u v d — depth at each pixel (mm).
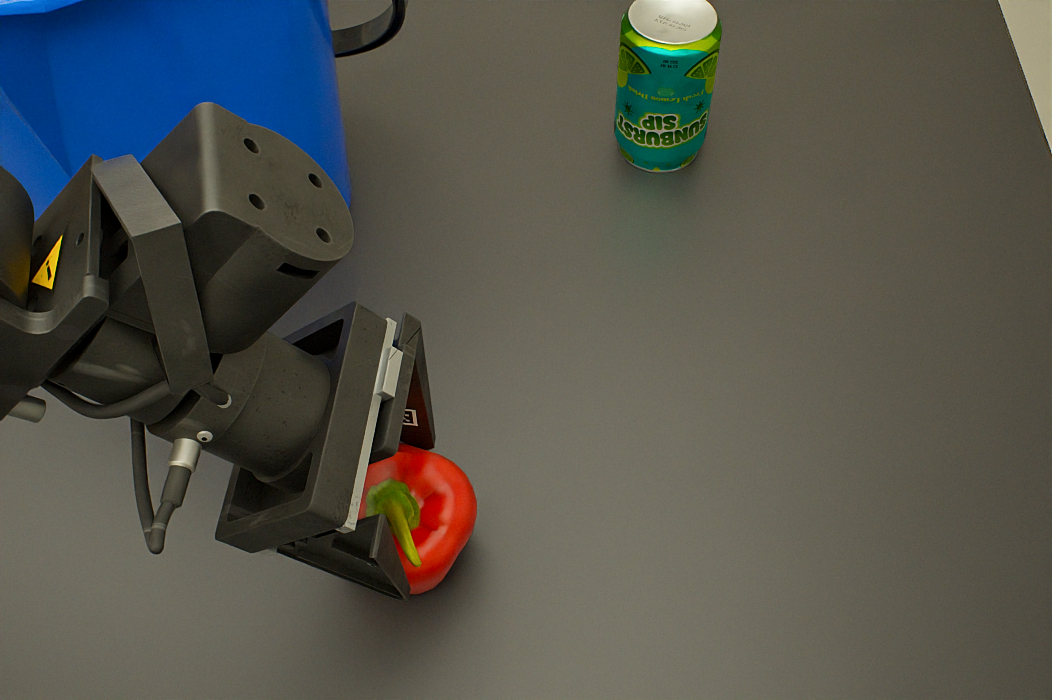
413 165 758
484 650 540
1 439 622
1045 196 729
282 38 560
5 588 564
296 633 547
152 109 531
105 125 531
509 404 631
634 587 559
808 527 579
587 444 614
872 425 618
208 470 607
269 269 347
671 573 564
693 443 613
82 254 339
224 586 563
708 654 536
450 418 626
